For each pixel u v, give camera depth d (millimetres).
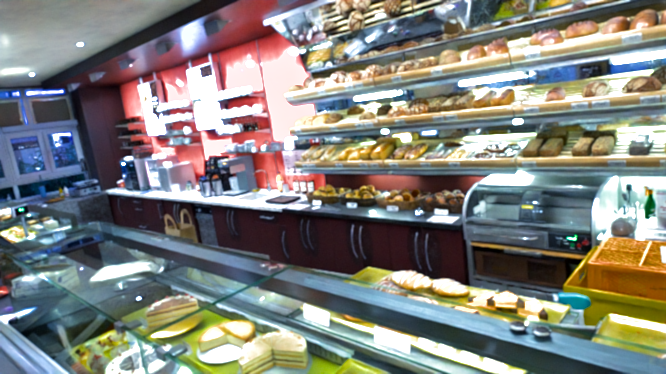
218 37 4826
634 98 2467
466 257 3244
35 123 7625
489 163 3132
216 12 3707
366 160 3937
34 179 7665
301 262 4524
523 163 2965
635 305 1910
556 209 2963
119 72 6468
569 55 2658
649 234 2410
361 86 3752
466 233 3153
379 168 3822
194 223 5950
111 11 3712
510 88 3097
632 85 2499
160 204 6465
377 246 3758
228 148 5824
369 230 3779
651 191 2712
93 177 8184
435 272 3408
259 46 5255
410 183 4227
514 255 2982
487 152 3249
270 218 4664
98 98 7936
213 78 5816
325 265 4278
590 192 2721
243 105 5733
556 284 2832
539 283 2905
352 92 3889
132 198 7218
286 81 5075
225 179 6058
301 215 4353
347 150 4203
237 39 5108
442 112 3296
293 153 5273
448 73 3189
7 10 3303
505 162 3050
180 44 4927
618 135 2830
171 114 7081
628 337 1060
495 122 3107
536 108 2829
